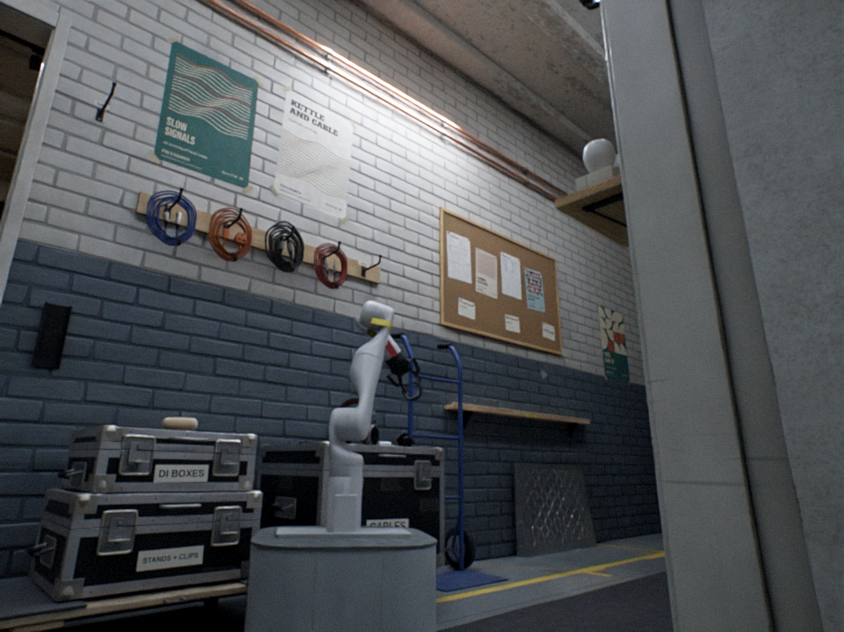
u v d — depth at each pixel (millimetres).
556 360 3900
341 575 1231
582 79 3918
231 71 2556
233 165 2456
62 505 1471
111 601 1360
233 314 2305
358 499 1474
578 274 4390
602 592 2192
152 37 2326
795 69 691
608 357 4425
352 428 1504
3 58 3690
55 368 1820
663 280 800
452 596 2115
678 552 707
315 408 2477
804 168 660
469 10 3341
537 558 3057
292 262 2427
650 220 836
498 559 3009
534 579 2465
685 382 746
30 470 1721
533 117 4240
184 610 1848
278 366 2399
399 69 3412
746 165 710
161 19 2370
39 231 1880
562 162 4624
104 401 1902
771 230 672
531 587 2298
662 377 771
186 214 2238
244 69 2614
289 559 1225
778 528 644
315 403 2484
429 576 1304
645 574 2616
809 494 589
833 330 604
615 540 3883
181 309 2160
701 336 744
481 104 3962
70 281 1914
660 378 773
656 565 2870
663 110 858
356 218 2900
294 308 2517
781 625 624
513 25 3449
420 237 3205
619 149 912
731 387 710
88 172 2032
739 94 737
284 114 2715
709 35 787
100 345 1933
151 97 2264
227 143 2459
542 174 4344
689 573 692
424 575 1289
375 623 1214
